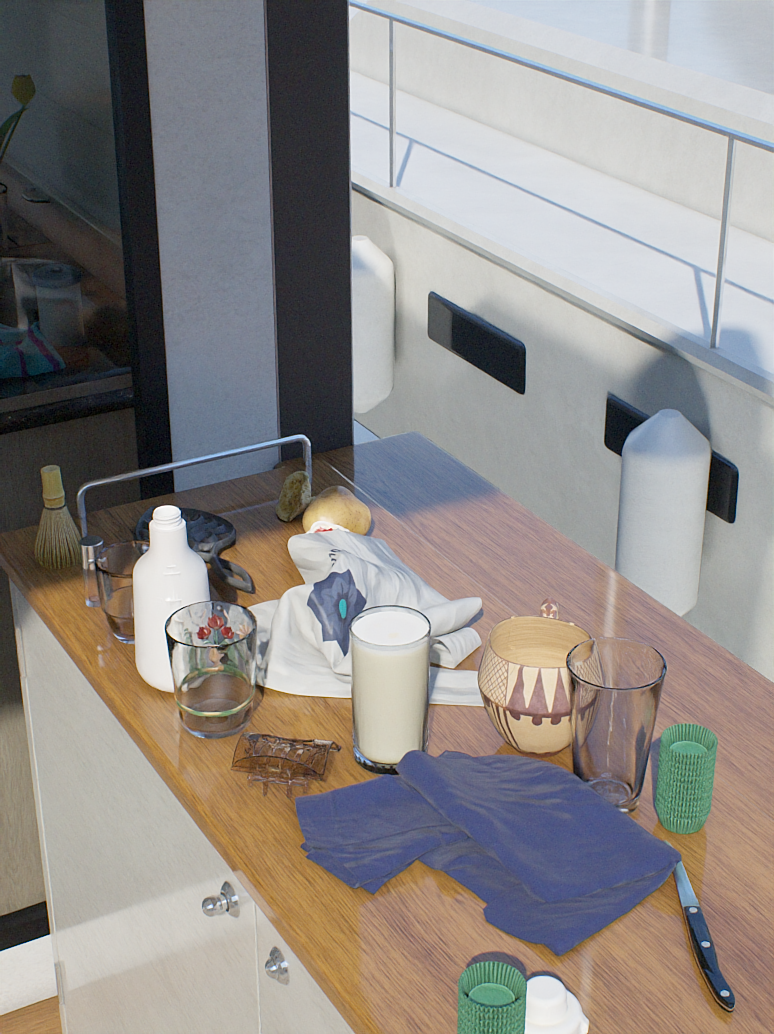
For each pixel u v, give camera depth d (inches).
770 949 55.71
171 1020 74.64
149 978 76.29
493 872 59.10
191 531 80.34
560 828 59.63
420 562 79.17
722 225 173.26
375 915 57.24
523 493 225.36
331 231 90.78
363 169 245.78
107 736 73.35
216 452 85.68
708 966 54.29
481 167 246.66
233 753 65.60
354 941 56.10
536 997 51.23
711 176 224.64
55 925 90.77
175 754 65.54
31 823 106.60
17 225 124.91
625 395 195.75
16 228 124.27
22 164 121.54
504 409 220.37
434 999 53.69
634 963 55.14
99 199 108.87
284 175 88.10
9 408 94.51
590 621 79.05
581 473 208.40
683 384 185.61
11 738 103.39
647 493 179.85
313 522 79.15
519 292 210.41
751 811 62.30
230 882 63.07
